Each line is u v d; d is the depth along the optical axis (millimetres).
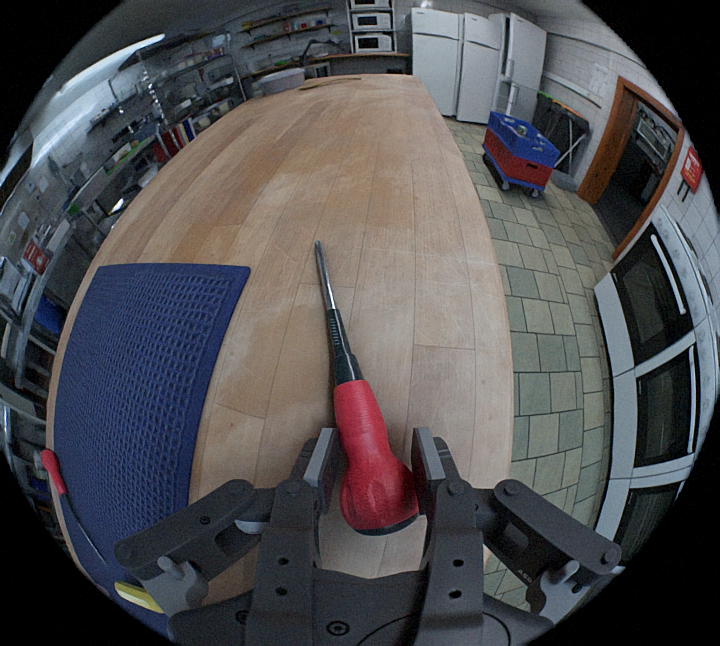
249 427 124
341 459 113
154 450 111
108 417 120
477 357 132
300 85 593
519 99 1570
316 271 173
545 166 1141
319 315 156
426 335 142
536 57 992
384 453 92
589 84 632
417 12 1055
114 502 78
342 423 101
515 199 1448
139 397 131
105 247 261
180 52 1538
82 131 882
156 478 100
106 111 1038
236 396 133
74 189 1181
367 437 94
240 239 200
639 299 628
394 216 194
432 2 1039
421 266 167
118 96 1087
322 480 67
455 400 122
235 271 177
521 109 1704
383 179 223
